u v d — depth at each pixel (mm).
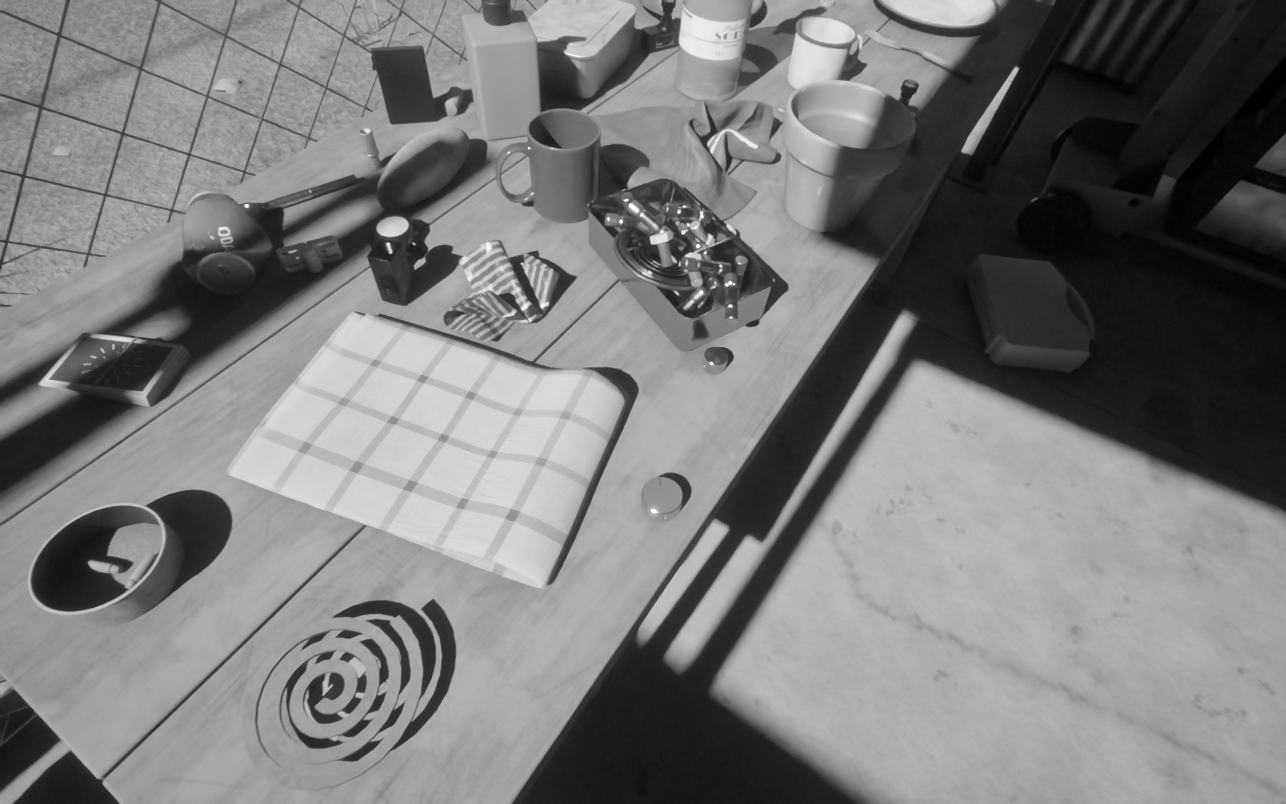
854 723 1164
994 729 1174
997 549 1385
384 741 419
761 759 1121
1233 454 1576
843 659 1229
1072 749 1163
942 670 1229
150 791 416
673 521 551
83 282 664
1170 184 2005
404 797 422
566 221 762
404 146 763
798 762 1122
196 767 425
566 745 1114
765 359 663
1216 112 2559
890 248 802
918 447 1526
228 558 507
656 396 626
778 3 1158
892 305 1801
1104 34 2521
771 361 662
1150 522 1449
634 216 655
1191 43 2911
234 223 692
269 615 485
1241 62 1594
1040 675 1236
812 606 1285
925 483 1470
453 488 544
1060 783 1130
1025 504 1454
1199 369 1735
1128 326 1815
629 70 985
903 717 1175
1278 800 1140
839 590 1308
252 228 700
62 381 576
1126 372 1712
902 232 839
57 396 583
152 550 503
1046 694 1216
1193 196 1900
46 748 1065
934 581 1333
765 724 1154
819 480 1456
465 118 881
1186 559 1401
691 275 646
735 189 823
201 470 549
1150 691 1232
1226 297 1914
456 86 927
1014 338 1645
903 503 1435
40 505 522
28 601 479
